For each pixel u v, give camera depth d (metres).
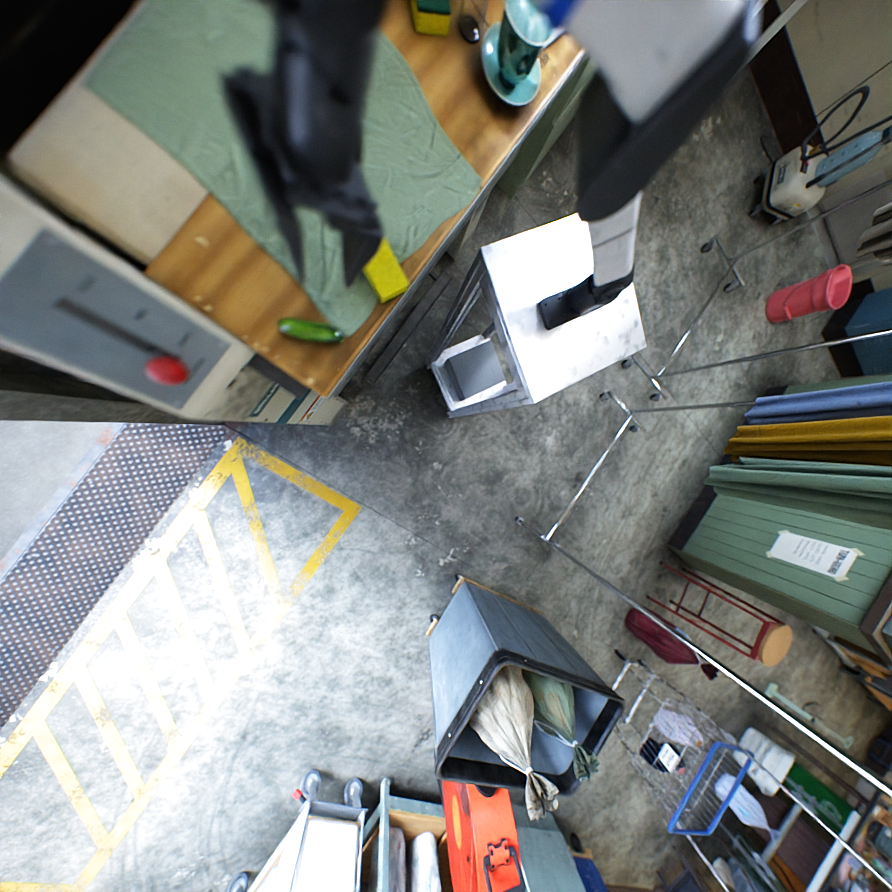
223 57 0.294
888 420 0.641
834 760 3.749
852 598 1.253
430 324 1.306
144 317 0.294
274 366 0.396
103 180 0.280
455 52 0.383
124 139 0.279
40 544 1.017
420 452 1.388
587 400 1.638
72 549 1.046
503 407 0.700
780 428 0.836
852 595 1.258
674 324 1.745
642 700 2.258
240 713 1.325
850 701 3.591
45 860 1.180
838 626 1.345
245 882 1.425
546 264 0.511
